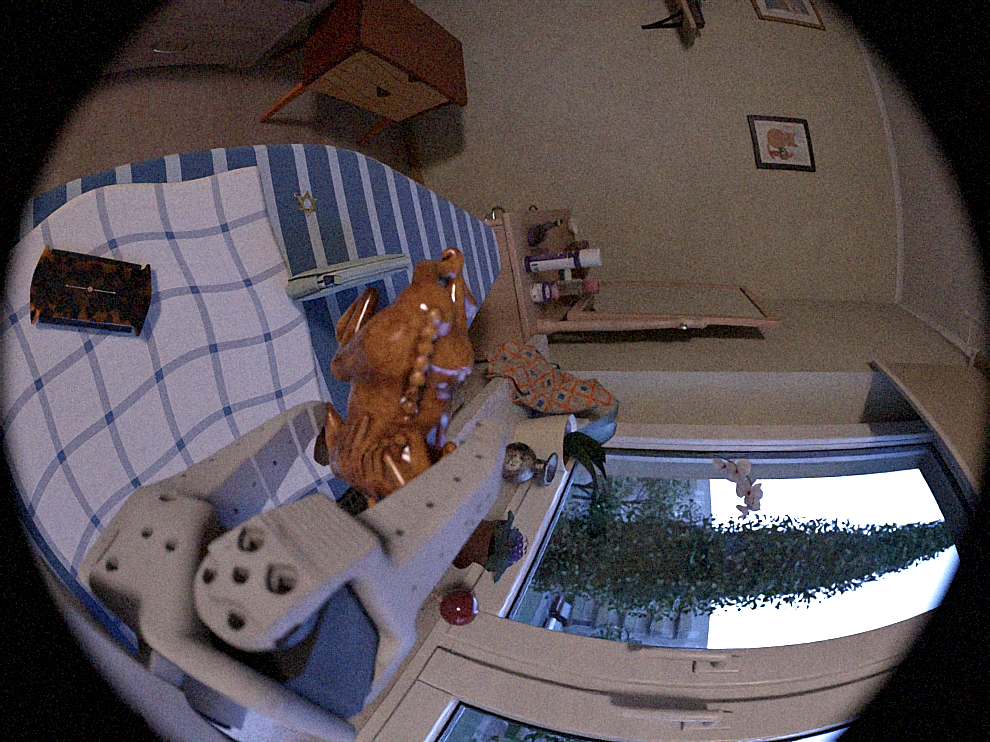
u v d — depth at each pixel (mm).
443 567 72
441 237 505
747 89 945
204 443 214
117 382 149
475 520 83
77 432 116
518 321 1048
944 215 450
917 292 767
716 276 1381
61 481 97
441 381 103
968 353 426
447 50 1009
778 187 1086
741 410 831
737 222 1242
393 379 98
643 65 1094
